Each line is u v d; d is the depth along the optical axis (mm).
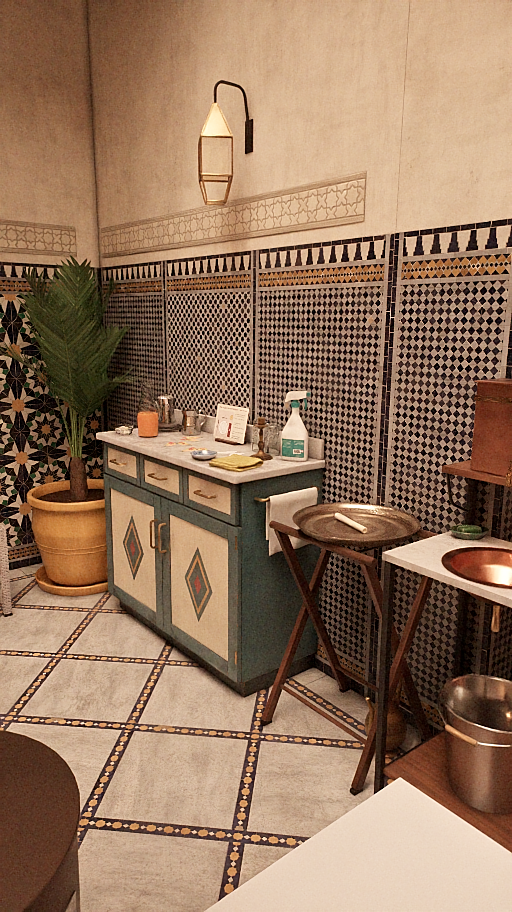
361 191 2270
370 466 2394
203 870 1780
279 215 2604
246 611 2465
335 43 2286
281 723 2407
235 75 2710
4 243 3506
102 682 2668
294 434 2519
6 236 3507
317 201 2436
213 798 2037
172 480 2696
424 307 2127
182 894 1709
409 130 2096
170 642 2978
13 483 3754
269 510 2408
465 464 1958
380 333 2281
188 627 2745
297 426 2517
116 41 3389
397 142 2136
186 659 2846
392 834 889
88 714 2456
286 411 2718
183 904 1681
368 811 928
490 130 1889
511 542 2091
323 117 2368
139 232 3451
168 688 2626
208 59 2832
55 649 2928
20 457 3752
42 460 3835
